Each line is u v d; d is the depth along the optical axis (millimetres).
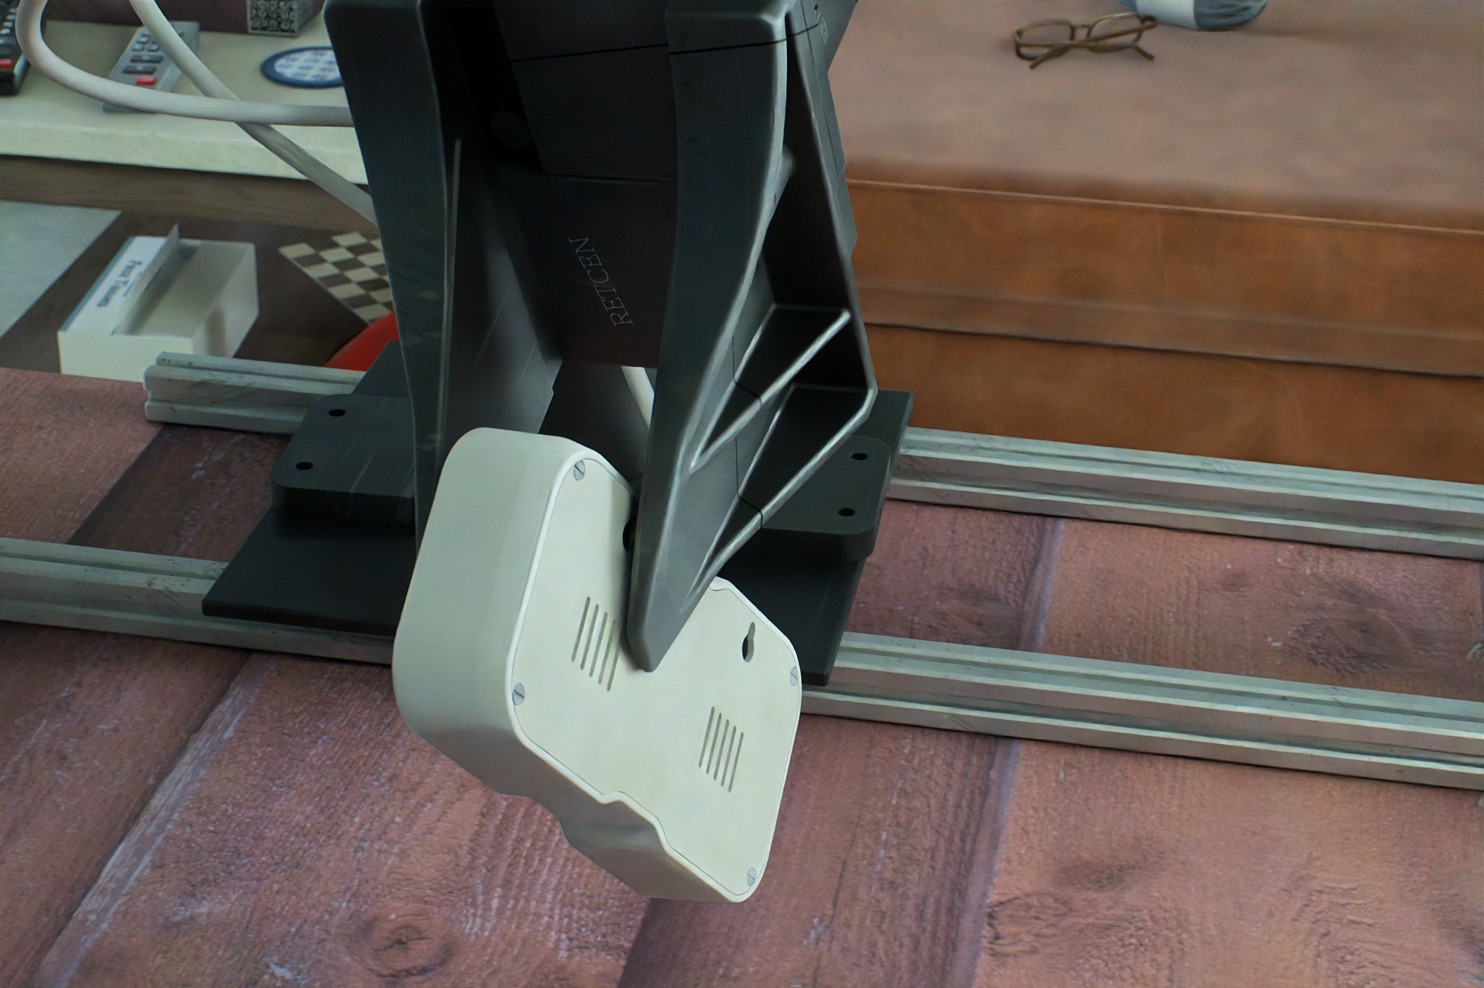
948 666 864
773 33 494
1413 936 783
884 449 958
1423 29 2559
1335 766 852
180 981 749
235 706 870
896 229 2231
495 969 758
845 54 2466
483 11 553
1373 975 767
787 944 772
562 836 814
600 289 571
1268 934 782
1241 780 850
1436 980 766
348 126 872
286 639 894
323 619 870
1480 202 2202
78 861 796
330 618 869
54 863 795
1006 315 2252
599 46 524
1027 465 988
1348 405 2260
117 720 861
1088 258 2211
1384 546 978
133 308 2445
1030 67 2417
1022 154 2262
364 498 920
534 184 555
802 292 547
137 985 747
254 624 897
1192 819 831
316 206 2232
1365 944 780
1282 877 806
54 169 2251
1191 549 978
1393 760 848
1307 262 2193
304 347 2545
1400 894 801
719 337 513
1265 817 833
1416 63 2472
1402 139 2308
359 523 921
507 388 558
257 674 887
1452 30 2559
